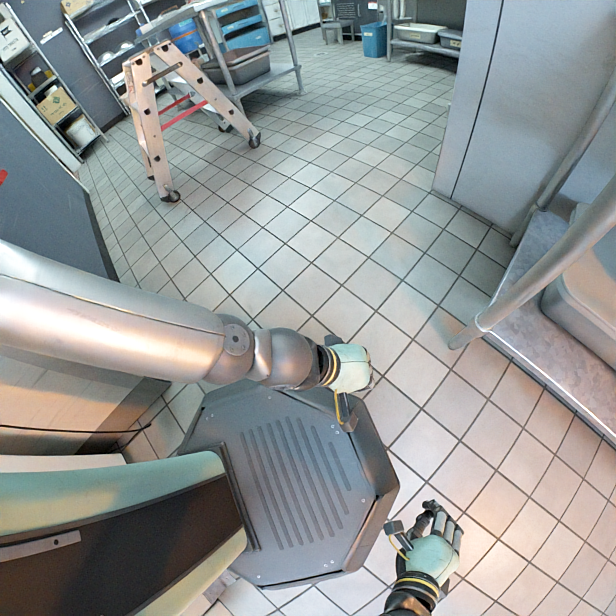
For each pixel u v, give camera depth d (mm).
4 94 1199
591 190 484
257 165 1334
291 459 448
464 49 490
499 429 578
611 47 211
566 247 239
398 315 804
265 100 1815
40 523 108
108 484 202
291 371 262
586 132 367
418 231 937
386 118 1364
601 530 321
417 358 730
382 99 1503
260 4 2546
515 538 414
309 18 3197
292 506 404
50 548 100
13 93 1266
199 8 851
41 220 727
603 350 377
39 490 127
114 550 154
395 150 1193
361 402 534
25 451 441
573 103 377
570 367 420
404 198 1027
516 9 308
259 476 441
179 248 1145
